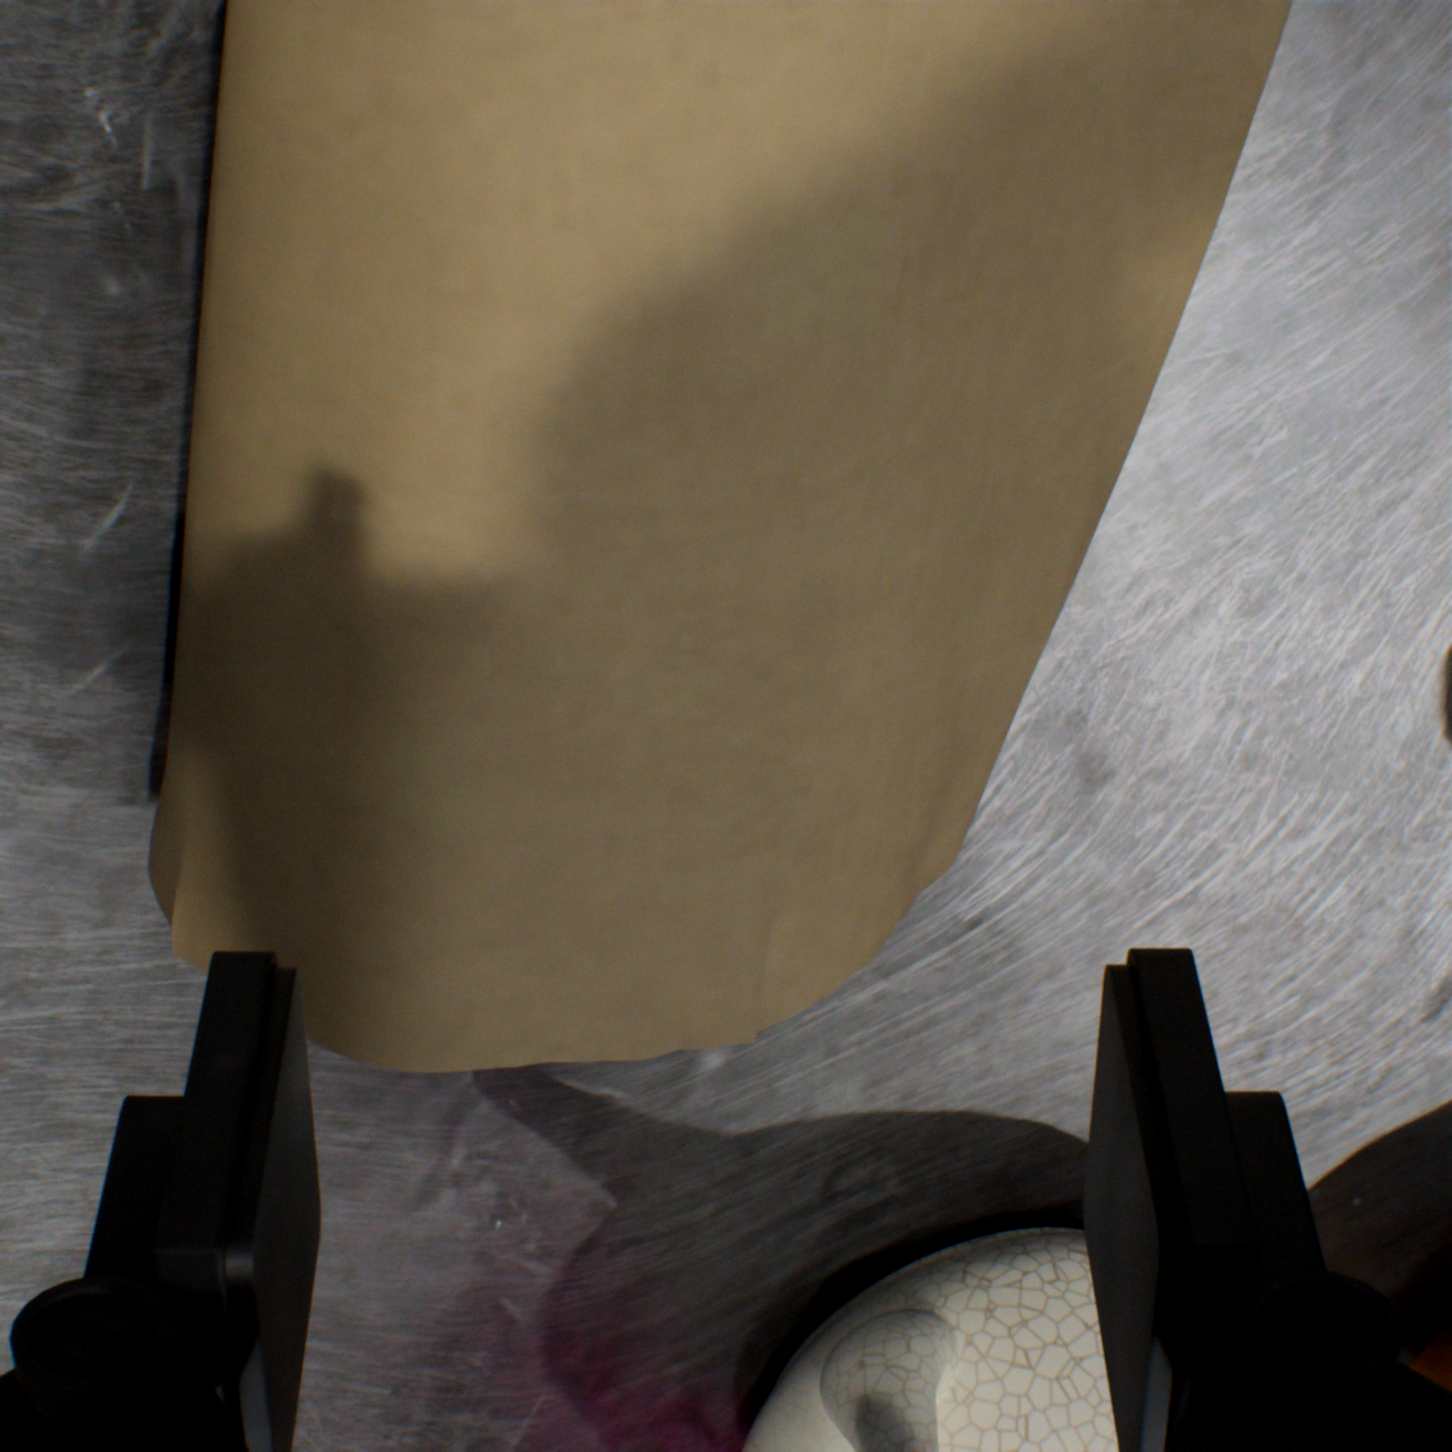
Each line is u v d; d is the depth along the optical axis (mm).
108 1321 229
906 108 430
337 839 470
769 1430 710
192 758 487
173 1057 583
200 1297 234
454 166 414
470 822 462
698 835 474
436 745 456
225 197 432
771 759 472
